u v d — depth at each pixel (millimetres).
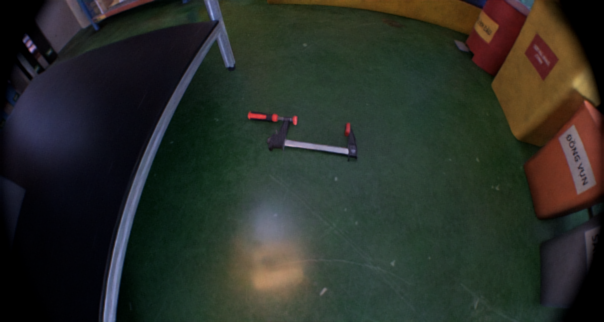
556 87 381
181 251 490
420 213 525
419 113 675
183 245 497
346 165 592
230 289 452
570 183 341
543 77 434
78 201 311
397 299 432
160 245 495
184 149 627
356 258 482
